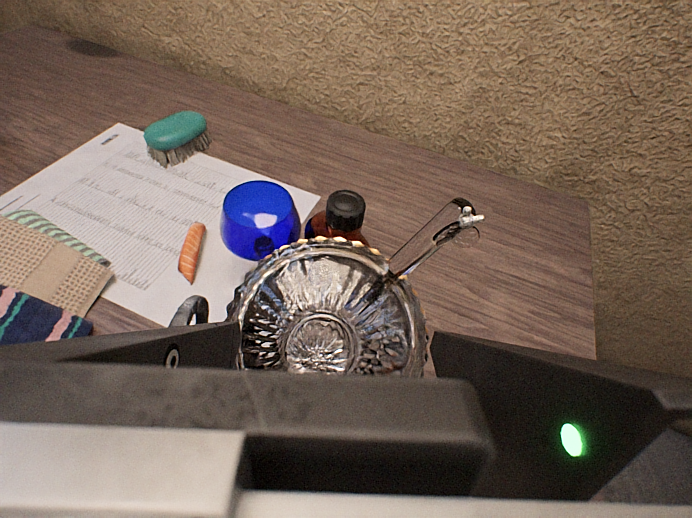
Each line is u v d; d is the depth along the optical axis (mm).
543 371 68
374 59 658
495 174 673
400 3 578
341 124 728
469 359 104
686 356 884
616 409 51
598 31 510
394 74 663
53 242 424
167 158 596
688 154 576
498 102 629
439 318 467
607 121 586
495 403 86
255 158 635
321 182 612
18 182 546
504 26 547
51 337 376
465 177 658
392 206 591
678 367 922
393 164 662
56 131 629
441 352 129
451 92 647
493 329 465
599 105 574
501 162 706
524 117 630
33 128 629
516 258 546
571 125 611
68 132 631
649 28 487
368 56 658
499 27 551
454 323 465
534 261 545
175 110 704
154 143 564
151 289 453
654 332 869
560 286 520
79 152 601
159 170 592
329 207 275
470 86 628
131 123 664
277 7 657
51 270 410
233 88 776
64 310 395
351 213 272
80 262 428
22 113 652
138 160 602
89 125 649
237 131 680
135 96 721
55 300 405
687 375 930
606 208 692
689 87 516
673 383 51
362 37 638
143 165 596
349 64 682
